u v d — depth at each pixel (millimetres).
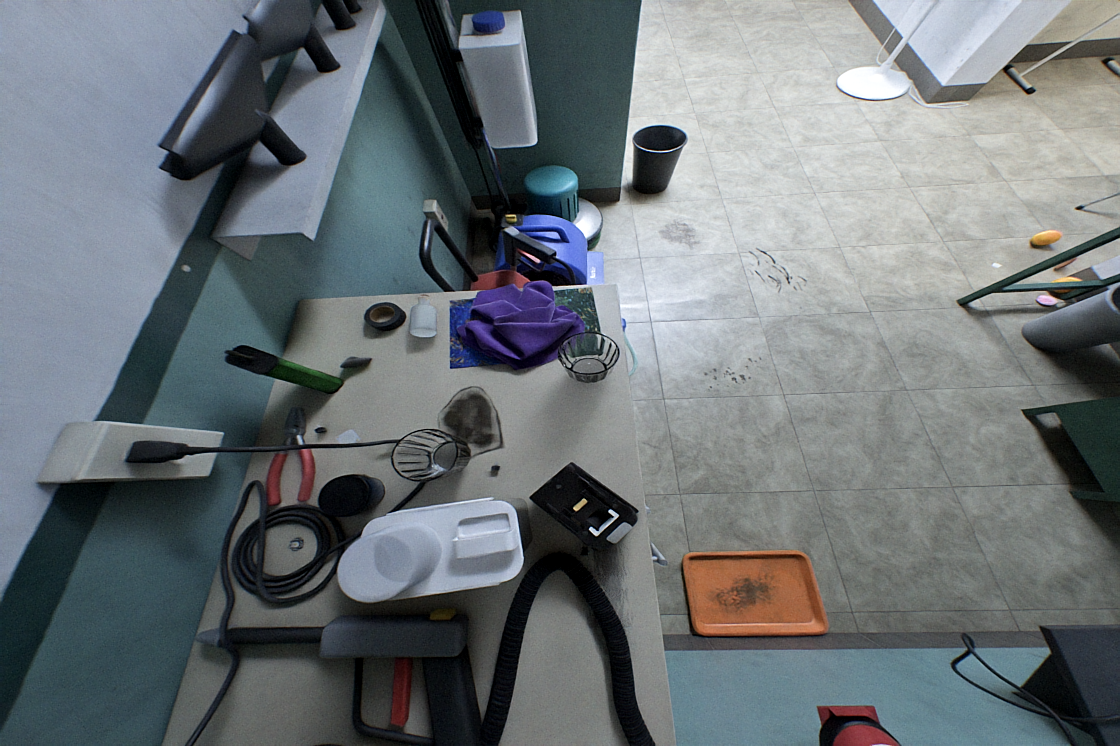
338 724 387
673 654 970
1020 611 1060
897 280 1547
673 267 1642
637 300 1580
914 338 1433
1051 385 1326
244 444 511
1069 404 1151
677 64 2294
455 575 333
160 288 421
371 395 544
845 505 1201
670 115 2089
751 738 668
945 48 1885
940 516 1172
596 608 398
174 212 442
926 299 1502
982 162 1801
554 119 1391
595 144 1503
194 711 399
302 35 572
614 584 425
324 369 567
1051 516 1155
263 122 472
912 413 1313
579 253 1329
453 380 547
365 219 851
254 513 483
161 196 429
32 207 326
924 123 1941
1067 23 1922
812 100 2072
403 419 526
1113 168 1737
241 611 436
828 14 2435
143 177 412
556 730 375
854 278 1565
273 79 609
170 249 435
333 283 723
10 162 315
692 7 2571
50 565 321
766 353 1442
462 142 1477
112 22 394
